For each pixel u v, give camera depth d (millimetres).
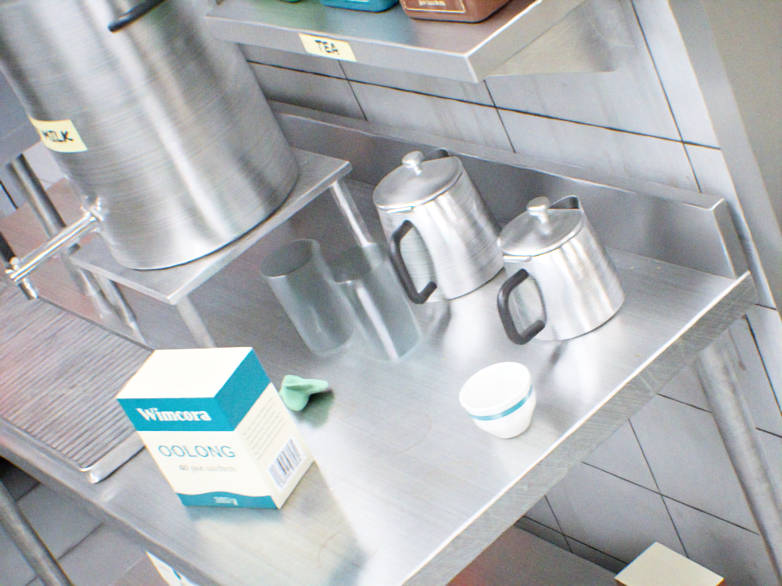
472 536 1623
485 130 2017
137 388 1739
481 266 1939
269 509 1756
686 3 1591
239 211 2000
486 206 1957
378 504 1692
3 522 2713
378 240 2128
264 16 1765
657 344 1727
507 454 1677
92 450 1938
